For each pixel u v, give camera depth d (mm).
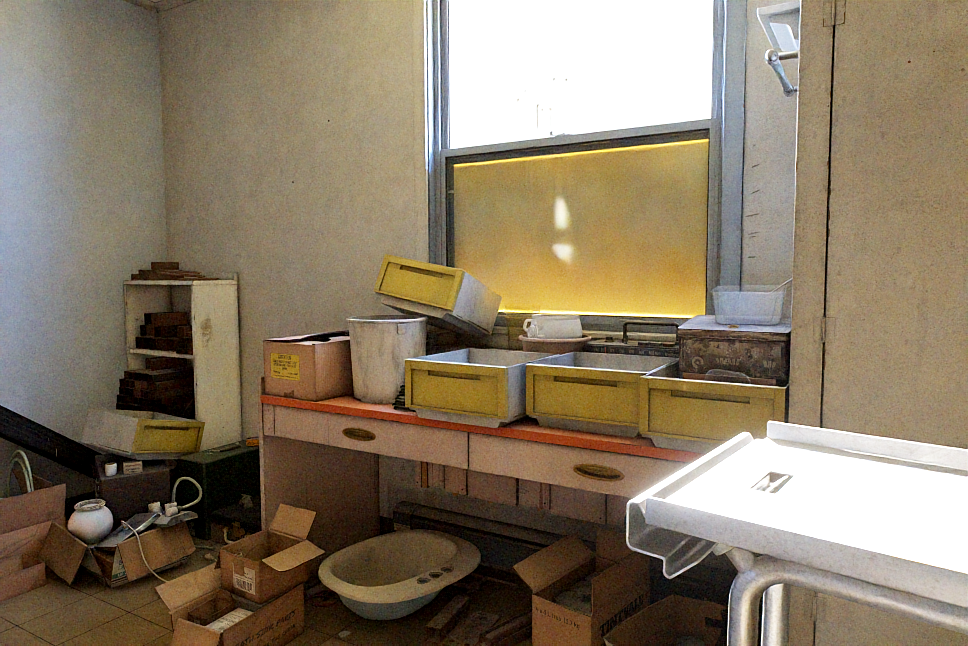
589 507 2270
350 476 2613
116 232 3167
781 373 1572
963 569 449
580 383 1684
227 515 2710
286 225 2950
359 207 2731
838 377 1326
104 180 3110
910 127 1239
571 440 1648
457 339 2511
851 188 1294
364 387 2075
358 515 2661
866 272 1290
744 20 1930
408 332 2064
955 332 1224
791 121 1899
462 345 2385
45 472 2930
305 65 2832
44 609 2212
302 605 2054
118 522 2732
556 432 1688
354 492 2636
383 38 2614
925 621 503
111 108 3127
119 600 2271
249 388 3143
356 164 2724
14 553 2452
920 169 1235
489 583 2385
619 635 1674
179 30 3236
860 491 604
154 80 3306
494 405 1719
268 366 2209
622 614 1755
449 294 2113
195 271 3153
